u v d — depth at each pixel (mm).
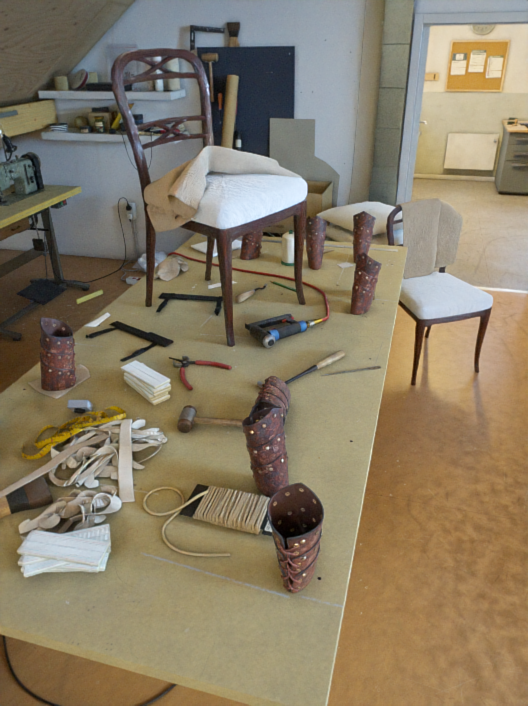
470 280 4480
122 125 4286
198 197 1758
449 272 4633
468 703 1679
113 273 4724
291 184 1924
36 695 1712
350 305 2199
